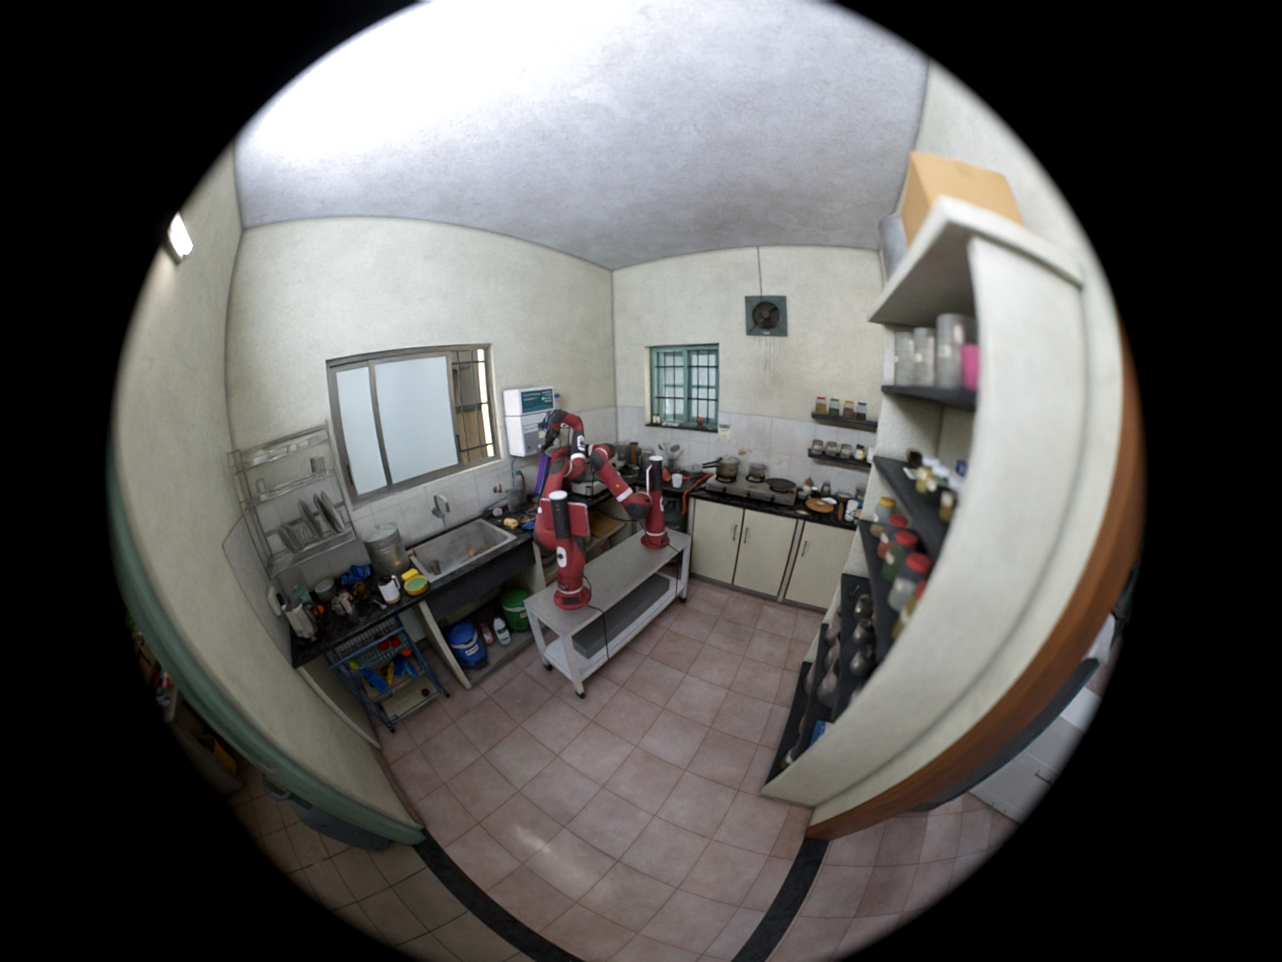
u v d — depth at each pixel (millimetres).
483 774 945
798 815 643
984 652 260
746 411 2519
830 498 2132
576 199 1335
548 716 1375
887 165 457
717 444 2768
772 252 1877
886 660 459
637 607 1899
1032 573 180
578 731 1292
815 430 2201
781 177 918
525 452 2132
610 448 1879
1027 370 148
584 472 1777
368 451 1389
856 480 2090
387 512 1480
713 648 1860
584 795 916
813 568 1965
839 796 551
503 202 1225
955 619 323
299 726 344
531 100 444
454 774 896
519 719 1331
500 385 2059
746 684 1530
